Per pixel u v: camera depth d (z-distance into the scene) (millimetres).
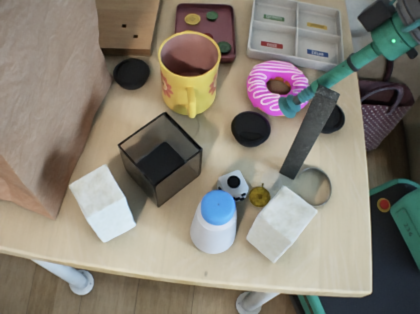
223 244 502
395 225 1177
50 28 399
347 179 585
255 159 595
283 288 511
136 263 518
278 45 696
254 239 515
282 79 645
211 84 575
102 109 625
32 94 398
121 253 523
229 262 524
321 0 766
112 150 593
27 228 532
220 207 443
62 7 407
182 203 559
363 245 538
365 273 520
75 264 518
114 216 476
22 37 348
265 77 628
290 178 581
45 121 446
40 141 443
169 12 729
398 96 1233
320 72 676
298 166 543
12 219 536
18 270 1322
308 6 730
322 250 534
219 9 730
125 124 614
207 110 631
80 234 532
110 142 599
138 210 552
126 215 494
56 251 520
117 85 647
